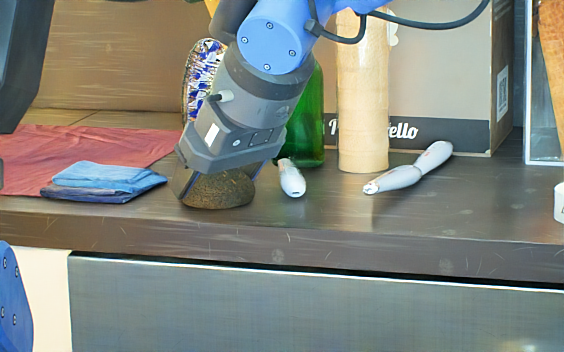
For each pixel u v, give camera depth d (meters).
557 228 1.441
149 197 1.597
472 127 1.743
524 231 1.434
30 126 1.980
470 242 1.415
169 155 1.793
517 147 1.792
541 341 1.422
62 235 1.546
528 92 1.897
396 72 1.756
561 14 1.667
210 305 1.518
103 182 1.595
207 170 1.497
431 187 1.611
